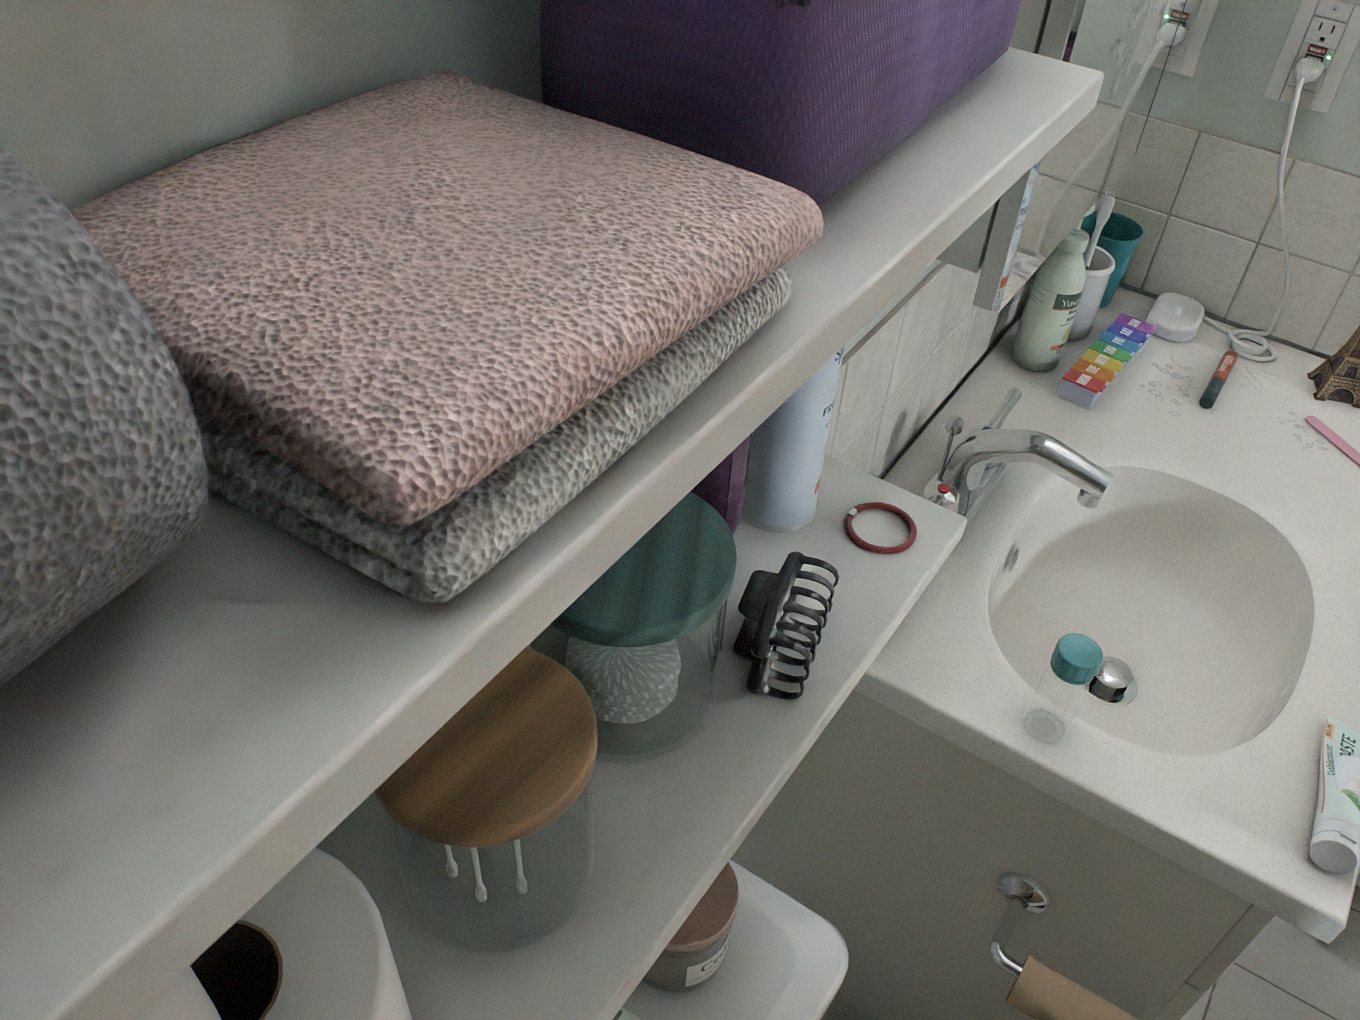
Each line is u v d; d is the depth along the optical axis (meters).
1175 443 1.146
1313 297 1.259
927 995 1.143
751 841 1.178
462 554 0.218
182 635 0.218
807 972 0.771
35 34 0.253
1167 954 0.884
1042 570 1.158
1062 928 0.946
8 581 0.163
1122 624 1.134
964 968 1.073
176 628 0.219
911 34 0.358
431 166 0.283
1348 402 1.216
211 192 0.272
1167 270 1.344
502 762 0.405
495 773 0.401
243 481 0.232
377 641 0.219
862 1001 1.235
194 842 0.184
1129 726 1.037
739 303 0.287
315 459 0.216
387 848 0.488
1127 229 1.319
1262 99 1.183
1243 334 1.293
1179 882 0.830
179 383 0.180
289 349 0.224
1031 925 0.970
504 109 0.320
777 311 0.308
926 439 1.131
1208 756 0.848
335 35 0.327
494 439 0.213
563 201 0.272
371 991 0.344
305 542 0.239
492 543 0.223
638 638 0.460
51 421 0.163
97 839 0.183
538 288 0.242
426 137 0.298
